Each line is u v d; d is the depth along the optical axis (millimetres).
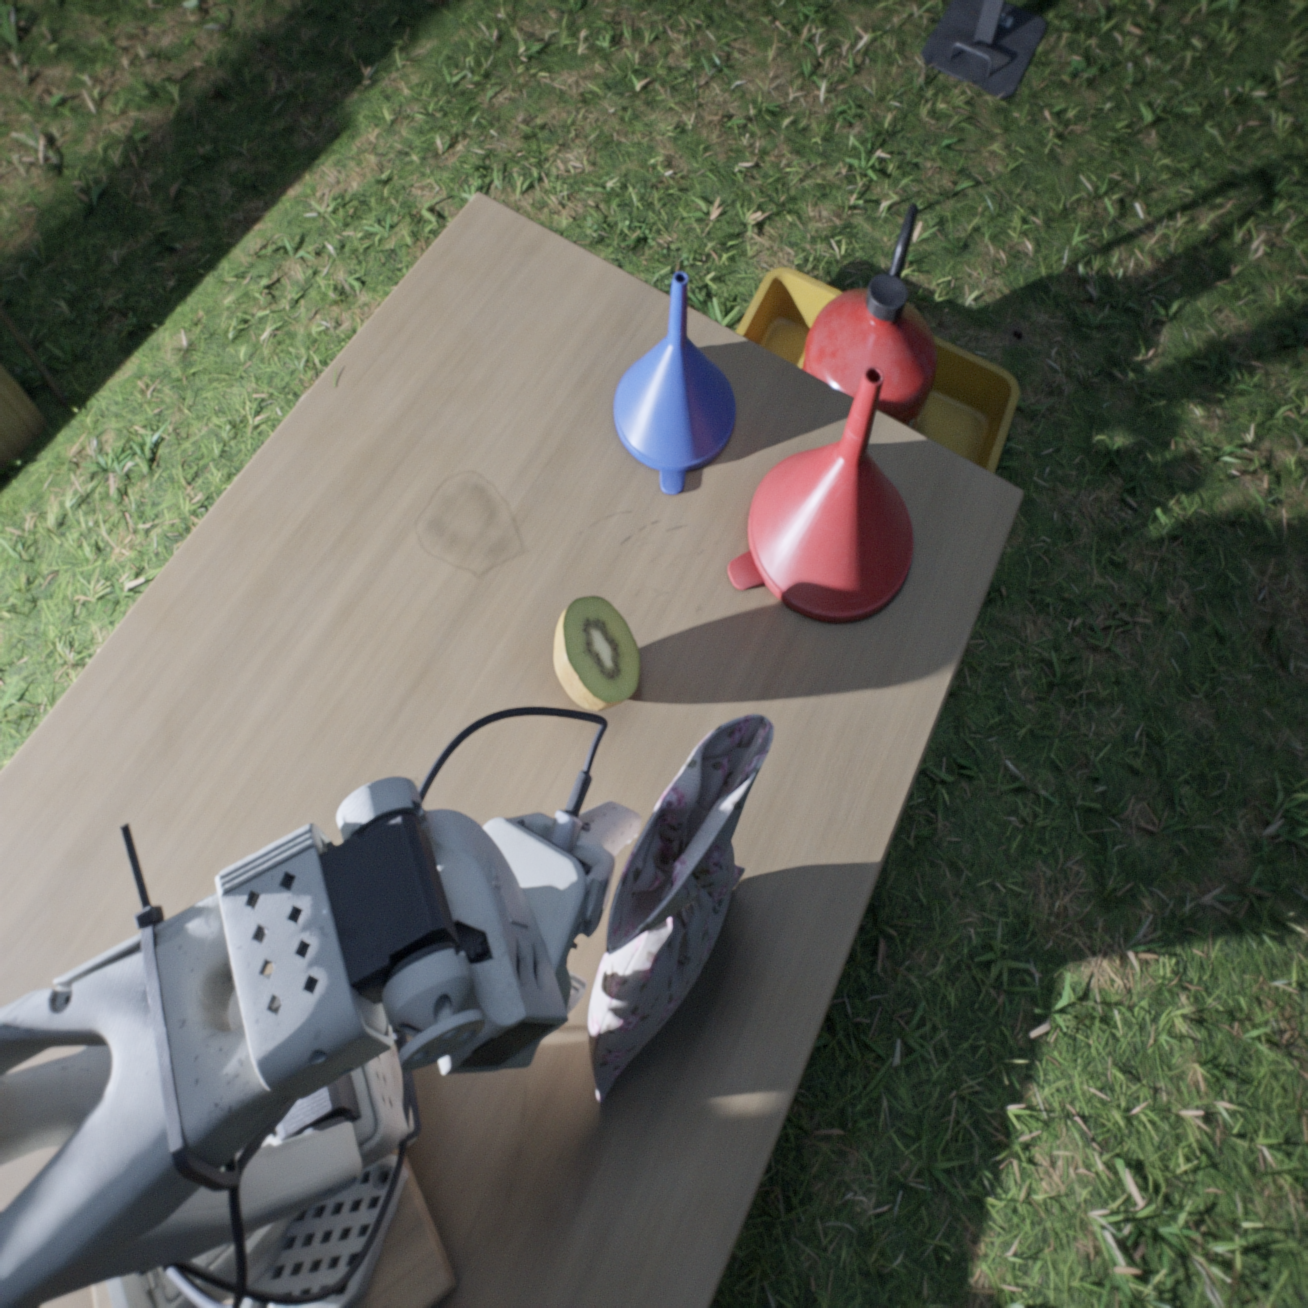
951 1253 935
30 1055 233
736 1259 932
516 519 583
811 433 616
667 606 558
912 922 1082
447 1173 426
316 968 216
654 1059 448
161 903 476
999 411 1364
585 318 658
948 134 1707
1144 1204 954
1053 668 1228
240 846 490
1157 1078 1008
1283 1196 954
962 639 551
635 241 1545
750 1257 933
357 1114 322
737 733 356
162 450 1362
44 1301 212
